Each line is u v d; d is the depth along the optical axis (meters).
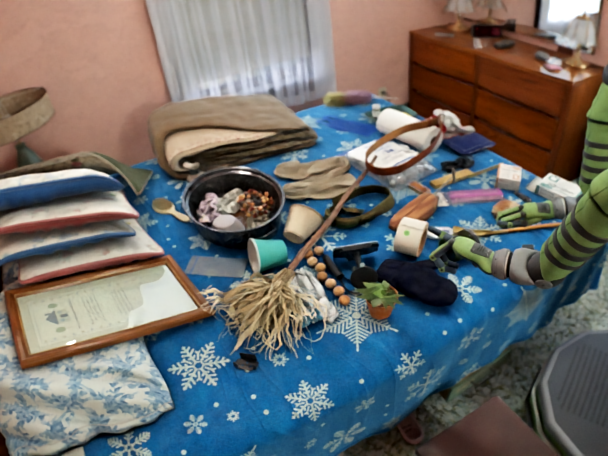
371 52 2.787
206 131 1.788
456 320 1.076
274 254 1.253
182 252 1.415
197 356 1.074
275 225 1.399
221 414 0.934
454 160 1.648
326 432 1.018
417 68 2.891
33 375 0.871
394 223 1.374
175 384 1.010
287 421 0.920
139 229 1.448
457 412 1.460
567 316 1.717
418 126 1.671
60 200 1.269
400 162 1.593
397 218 1.381
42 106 1.716
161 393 0.951
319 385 0.973
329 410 0.953
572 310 1.737
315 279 1.208
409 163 1.506
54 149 2.188
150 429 0.913
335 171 1.637
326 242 1.375
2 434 0.893
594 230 0.535
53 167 1.456
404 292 1.129
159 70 2.226
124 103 2.240
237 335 1.119
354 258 1.235
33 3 1.714
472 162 1.636
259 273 1.197
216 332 1.133
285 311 1.090
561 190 1.384
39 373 0.885
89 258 1.200
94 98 2.142
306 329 1.111
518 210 1.060
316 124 2.064
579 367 1.259
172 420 0.929
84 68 2.025
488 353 1.266
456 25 2.674
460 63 2.490
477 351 1.200
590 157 0.929
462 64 2.481
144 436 0.898
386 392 1.031
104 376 0.932
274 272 1.294
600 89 0.860
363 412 1.044
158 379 0.981
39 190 1.122
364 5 2.548
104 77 2.104
